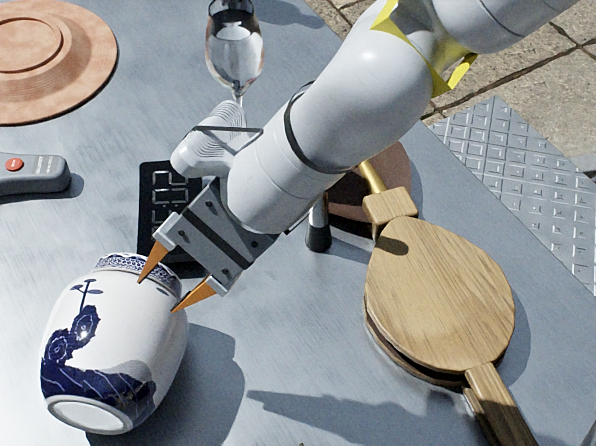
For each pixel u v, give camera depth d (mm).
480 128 1568
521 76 2717
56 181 1059
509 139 1551
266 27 1297
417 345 895
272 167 607
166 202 1032
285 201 623
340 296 981
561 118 2594
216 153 639
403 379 914
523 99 2647
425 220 1055
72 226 1045
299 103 566
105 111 1175
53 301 974
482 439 871
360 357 930
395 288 941
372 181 1054
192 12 1318
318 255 1019
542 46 2812
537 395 904
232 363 924
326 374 917
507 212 1065
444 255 971
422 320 915
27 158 1071
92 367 777
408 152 1130
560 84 2692
